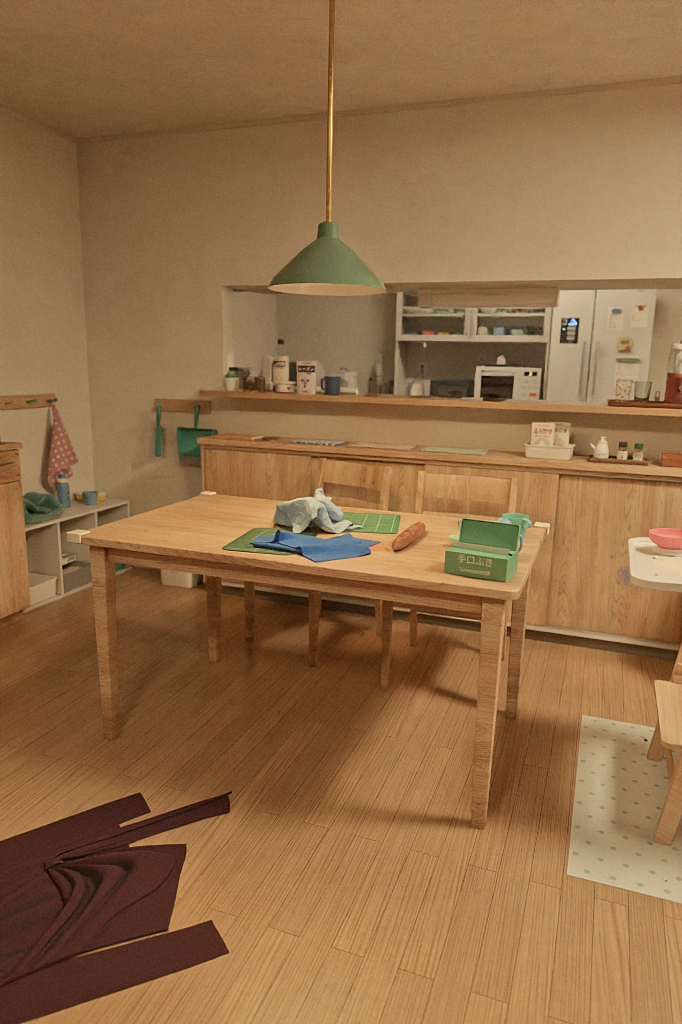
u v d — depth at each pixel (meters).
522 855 1.852
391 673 2.924
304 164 3.514
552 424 3.144
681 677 2.222
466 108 3.209
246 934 1.576
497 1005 1.416
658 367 5.430
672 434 3.170
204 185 3.719
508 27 2.519
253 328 6.042
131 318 4.025
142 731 2.424
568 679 2.906
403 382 6.044
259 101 3.292
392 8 2.403
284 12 2.448
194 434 3.989
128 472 4.234
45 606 3.614
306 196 3.541
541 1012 1.402
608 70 2.862
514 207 3.218
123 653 3.061
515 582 1.816
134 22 2.546
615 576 3.128
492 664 1.841
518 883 1.751
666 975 1.495
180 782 2.137
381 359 6.021
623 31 2.529
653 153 2.991
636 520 3.053
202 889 1.707
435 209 3.339
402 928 1.603
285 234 3.617
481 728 1.888
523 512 3.197
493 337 5.491
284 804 2.042
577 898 1.706
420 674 2.921
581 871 1.795
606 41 2.609
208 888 1.711
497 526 1.922
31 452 3.844
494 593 1.762
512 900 1.695
